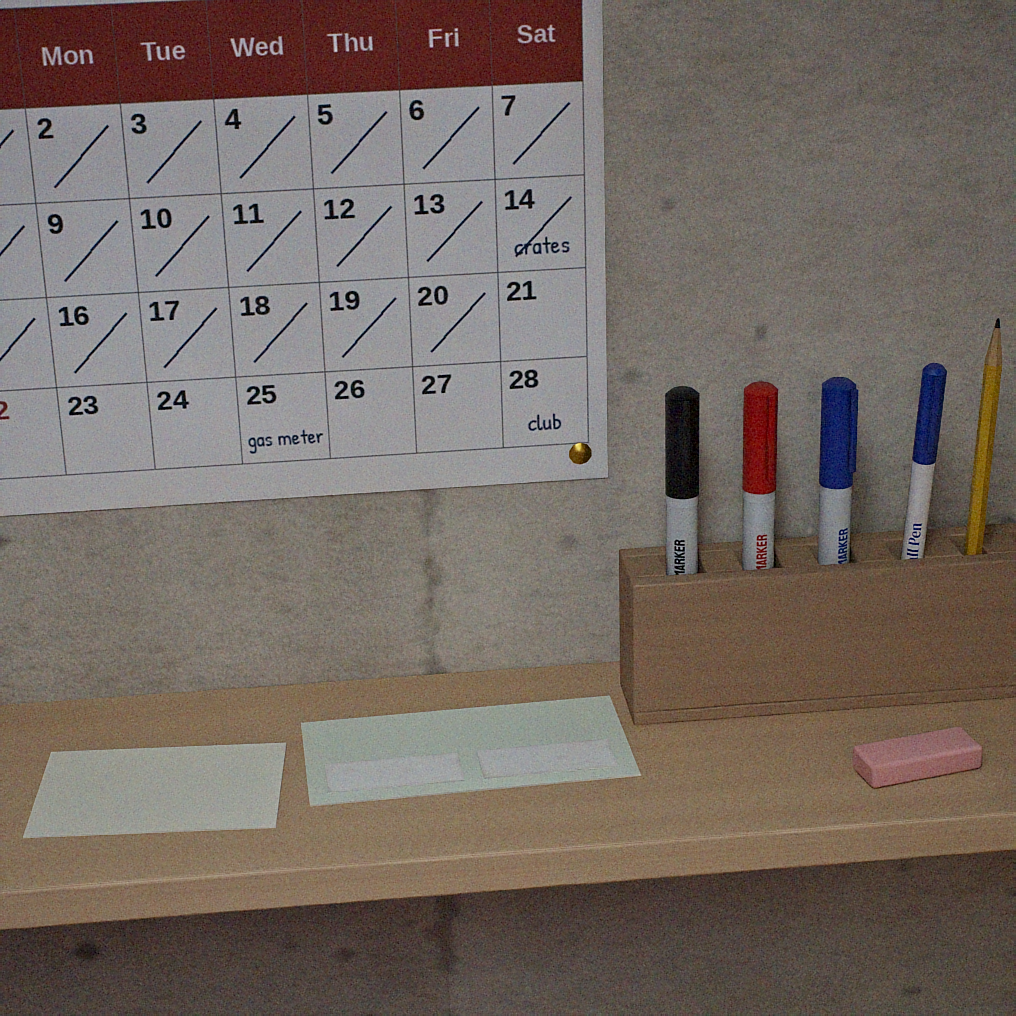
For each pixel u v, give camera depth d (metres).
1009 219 0.951
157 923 1.040
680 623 0.936
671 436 0.920
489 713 0.965
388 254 0.928
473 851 0.860
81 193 0.905
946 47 0.920
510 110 0.910
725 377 0.966
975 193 0.945
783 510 0.993
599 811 0.886
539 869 0.863
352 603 0.988
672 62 0.911
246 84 0.896
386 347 0.944
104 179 0.904
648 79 0.913
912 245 0.951
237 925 1.045
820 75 0.919
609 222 0.934
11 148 0.896
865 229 0.947
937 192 0.944
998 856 1.074
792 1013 1.096
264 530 0.971
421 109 0.907
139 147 0.901
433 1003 1.073
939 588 0.942
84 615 0.977
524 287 0.940
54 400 0.938
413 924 1.055
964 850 0.880
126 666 0.989
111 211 0.910
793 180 0.935
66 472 0.950
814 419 0.977
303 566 0.979
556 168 0.922
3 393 0.934
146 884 0.848
